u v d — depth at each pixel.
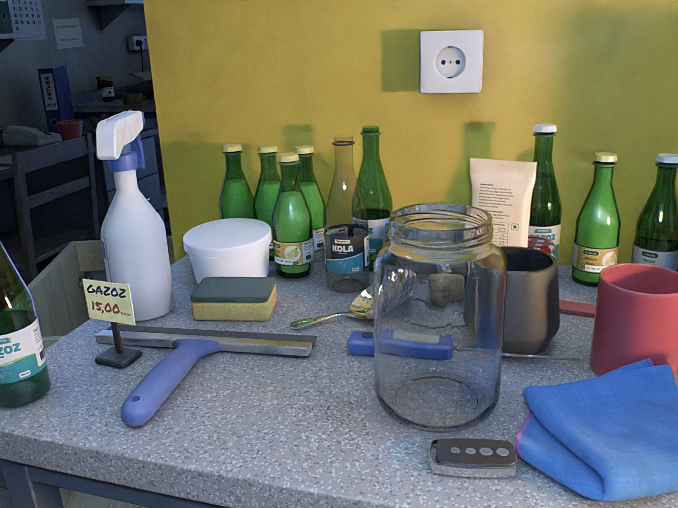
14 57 2.910
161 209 3.176
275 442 0.522
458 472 0.470
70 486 0.592
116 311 0.643
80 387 0.614
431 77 0.830
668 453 0.453
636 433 0.483
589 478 0.446
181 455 0.509
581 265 0.803
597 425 0.503
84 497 1.643
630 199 0.850
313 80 0.923
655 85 0.795
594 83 0.815
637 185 0.841
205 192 1.039
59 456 0.537
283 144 0.970
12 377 0.569
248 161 0.997
